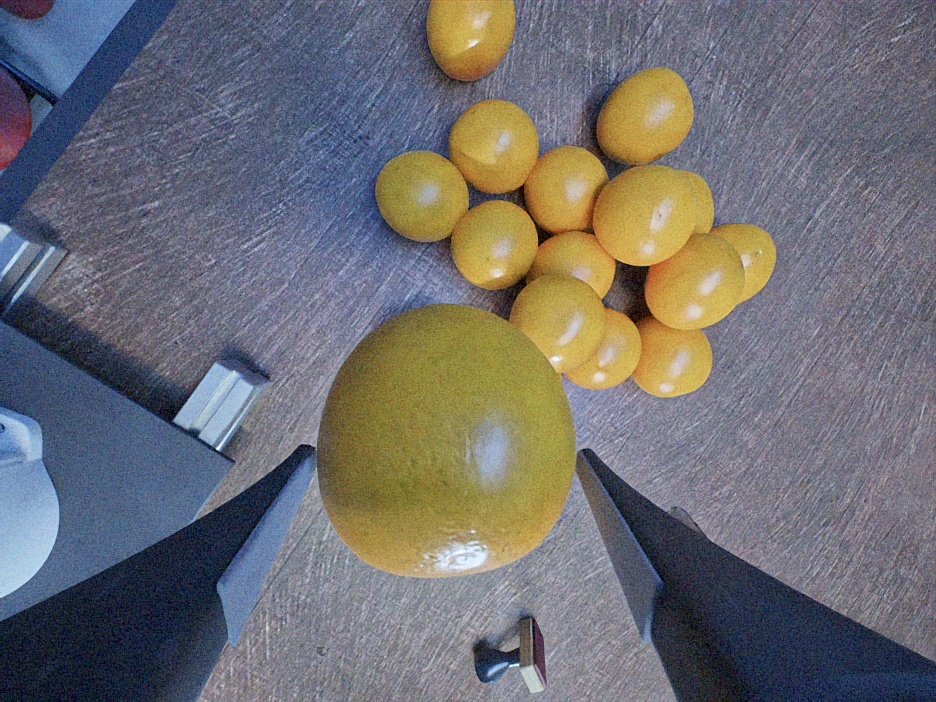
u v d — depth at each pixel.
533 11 0.414
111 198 0.373
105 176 0.371
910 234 0.480
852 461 0.482
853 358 0.477
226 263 0.387
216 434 0.354
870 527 0.489
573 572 0.443
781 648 0.063
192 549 0.079
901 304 0.482
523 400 0.102
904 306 0.483
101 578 0.071
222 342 0.389
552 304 0.294
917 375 0.489
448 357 0.103
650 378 0.383
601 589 0.448
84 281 0.372
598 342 0.307
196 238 0.383
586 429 0.439
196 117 0.379
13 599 0.334
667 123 0.358
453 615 0.428
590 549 0.445
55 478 0.334
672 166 0.439
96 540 0.340
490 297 0.420
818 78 0.457
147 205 0.377
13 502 0.306
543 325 0.295
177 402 0.386
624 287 0.438
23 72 1.018
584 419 0.438
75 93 0.368
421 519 0.094
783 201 0.457
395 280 0.407
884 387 0.483
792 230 0.460
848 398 0.478
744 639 0.064
